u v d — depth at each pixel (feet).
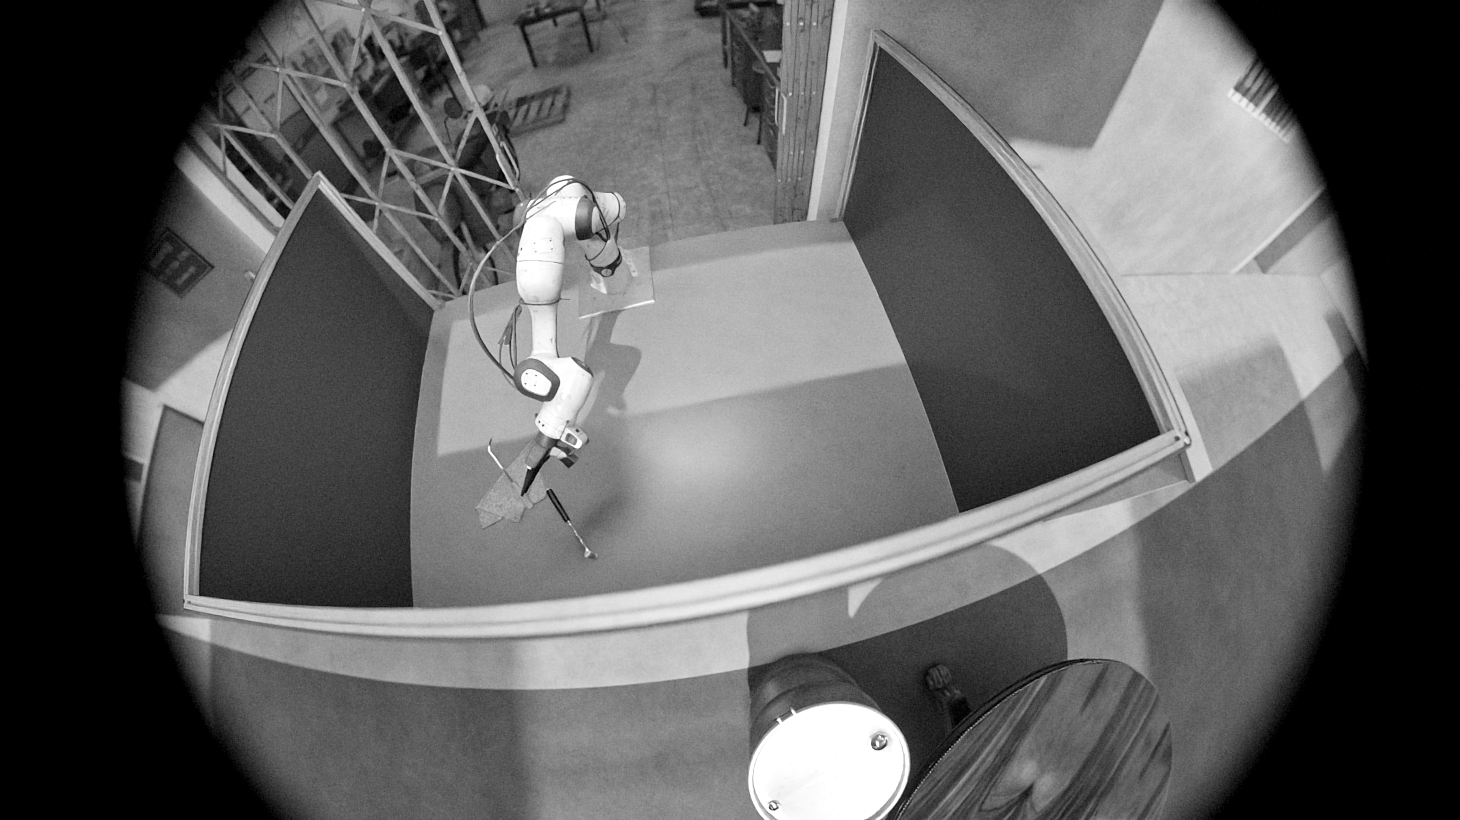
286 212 7.257
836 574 1.165
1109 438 1.831
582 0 11.024
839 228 5.198
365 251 3.420
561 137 10.252
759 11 8.202
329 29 6.574
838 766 2.924
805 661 4.912
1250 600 4.698
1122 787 2.319
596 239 4.079
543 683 5.139
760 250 5.045
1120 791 2.302
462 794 4.201
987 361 2.947
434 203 5.427
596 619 1.118
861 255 4.956
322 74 7.070
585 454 4.068
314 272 2.637
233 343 1.655
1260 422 6.403
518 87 12.289
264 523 1.835
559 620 1.123
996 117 3.941
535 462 2.836
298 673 4.615
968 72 3.357
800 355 4.457
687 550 3.706
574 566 3.641
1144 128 3.768
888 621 5.494
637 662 5.324
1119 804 2.226
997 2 2.493
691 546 3.720
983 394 3.086
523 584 3.560
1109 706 2.790
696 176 9.129
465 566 3.605
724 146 9.628
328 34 6.636
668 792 4.520
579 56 13.113
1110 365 1.752
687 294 4.794
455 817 3.978
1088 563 5.592
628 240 8.331
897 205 3.731
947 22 2.794
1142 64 2.757
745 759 4.749
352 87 2.195
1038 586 5.530
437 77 13.083
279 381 2.205
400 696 4.805
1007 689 3.176
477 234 6.754
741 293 4.784
